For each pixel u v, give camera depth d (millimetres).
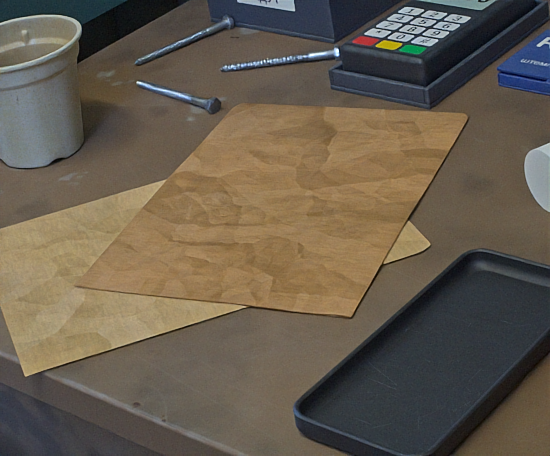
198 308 809
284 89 1048
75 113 997
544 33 1031
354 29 1121
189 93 1067
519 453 662
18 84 953
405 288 798
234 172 942
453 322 756
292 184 916
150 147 998
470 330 747
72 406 778
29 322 823
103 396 753
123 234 892
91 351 788
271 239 861
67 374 774
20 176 991
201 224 889
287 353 761
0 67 1023
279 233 866
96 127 1041
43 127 980
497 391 688
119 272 854
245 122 1006
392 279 808
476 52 1016
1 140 990
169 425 723
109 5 1233
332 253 837
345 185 905
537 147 915
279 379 742
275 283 818
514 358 720
